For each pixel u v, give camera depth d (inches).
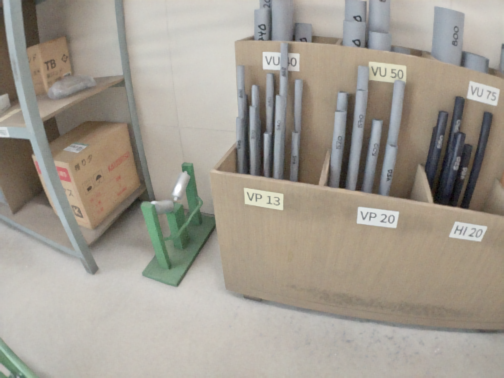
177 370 29.79
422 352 29.29
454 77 22.81
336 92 27.89
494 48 24.99
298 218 27.72
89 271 41.12
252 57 28.57
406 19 27.79
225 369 30.11
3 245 45.60
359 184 32.37
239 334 34.06
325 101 28.75
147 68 41.76
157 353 31.52
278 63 28.09
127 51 40.83
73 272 41.61
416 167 29.01
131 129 49.03
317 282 31.56
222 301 38.27
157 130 47.40
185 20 36.05
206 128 44.39
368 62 25.25
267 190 27.14
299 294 33.55
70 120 52.91
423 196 25.12
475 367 25.54
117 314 35.89
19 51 23.41
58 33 42.55
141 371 29.29
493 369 24.40
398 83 24.42
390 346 30.86
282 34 29.59
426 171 27.55
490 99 22.24
